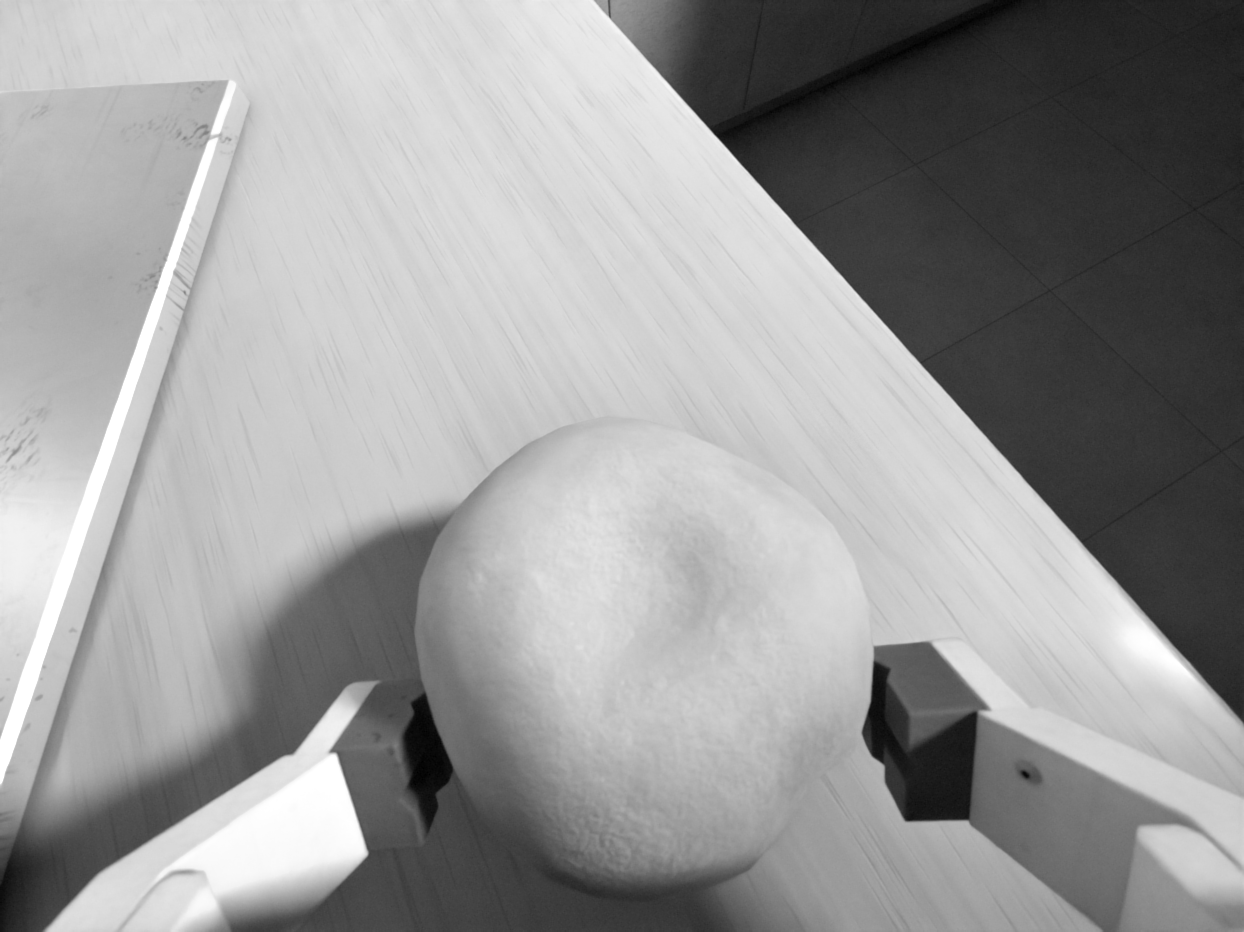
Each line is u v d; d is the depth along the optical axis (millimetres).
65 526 125
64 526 125
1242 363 1143
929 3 1332
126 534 135
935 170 1365
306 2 208
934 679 74
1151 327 1182
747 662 61
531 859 67
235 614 126
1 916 107
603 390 143
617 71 187
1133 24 1524
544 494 70
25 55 204
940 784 72
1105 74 1460
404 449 140
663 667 62
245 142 182
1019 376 1154
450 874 107
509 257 160
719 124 1411
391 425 142
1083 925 100
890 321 1215
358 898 106
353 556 130
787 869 105
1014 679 115
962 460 132
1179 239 1261
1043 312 1207
